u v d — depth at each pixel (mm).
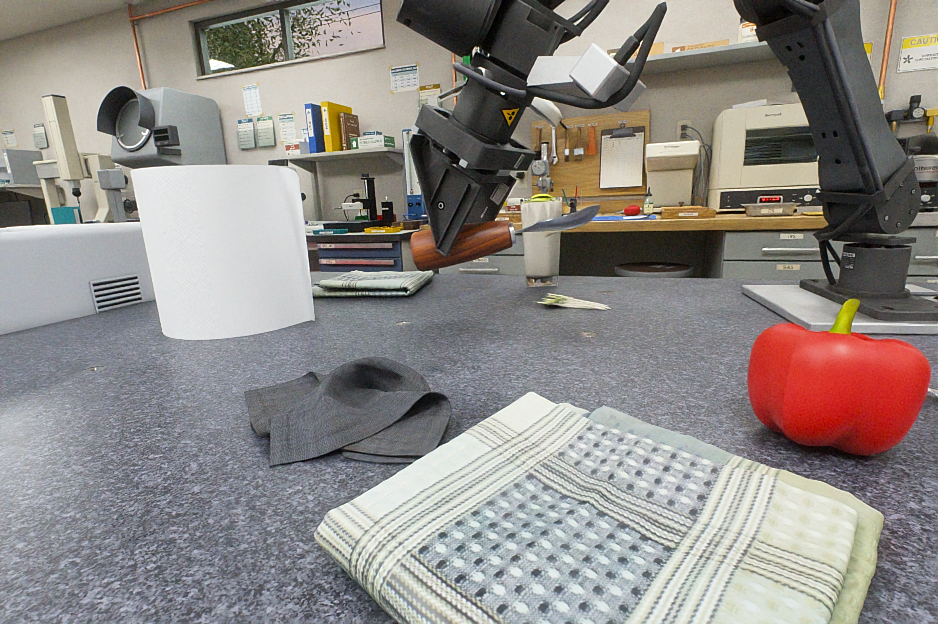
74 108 4084
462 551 183
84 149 4158
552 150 2714
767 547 185
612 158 2614
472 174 412
